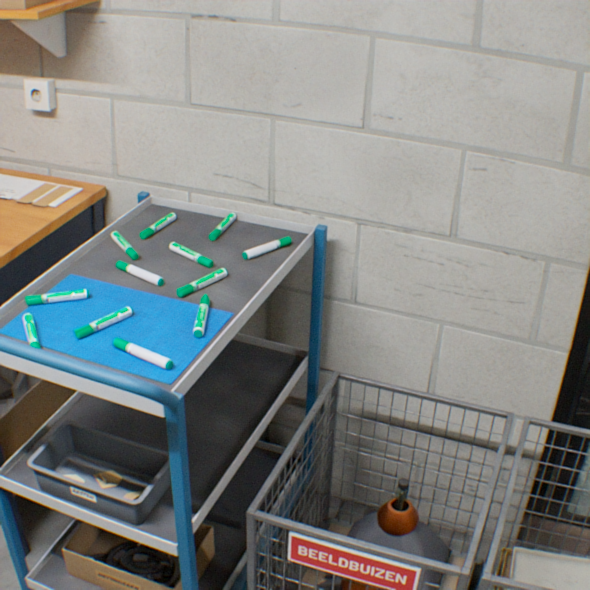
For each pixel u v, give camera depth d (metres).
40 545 2.123
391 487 2.260
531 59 1.578
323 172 1.877
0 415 2.161
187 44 1.846
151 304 1.599
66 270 1.713
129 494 1.610
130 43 1.897
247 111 1.874
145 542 1.511
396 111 1.743
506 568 1.879
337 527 2.147
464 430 2.076
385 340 2.033
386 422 2.157
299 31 1.732
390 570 1.454
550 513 2.258
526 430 1.758
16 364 1.402
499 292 1.856
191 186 2.029
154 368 1.412
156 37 1.865
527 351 1.900
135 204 2.120
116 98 1.988
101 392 1.347
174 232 1.888
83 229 2.081
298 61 1.767
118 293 1.632
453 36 1.616
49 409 2.206
